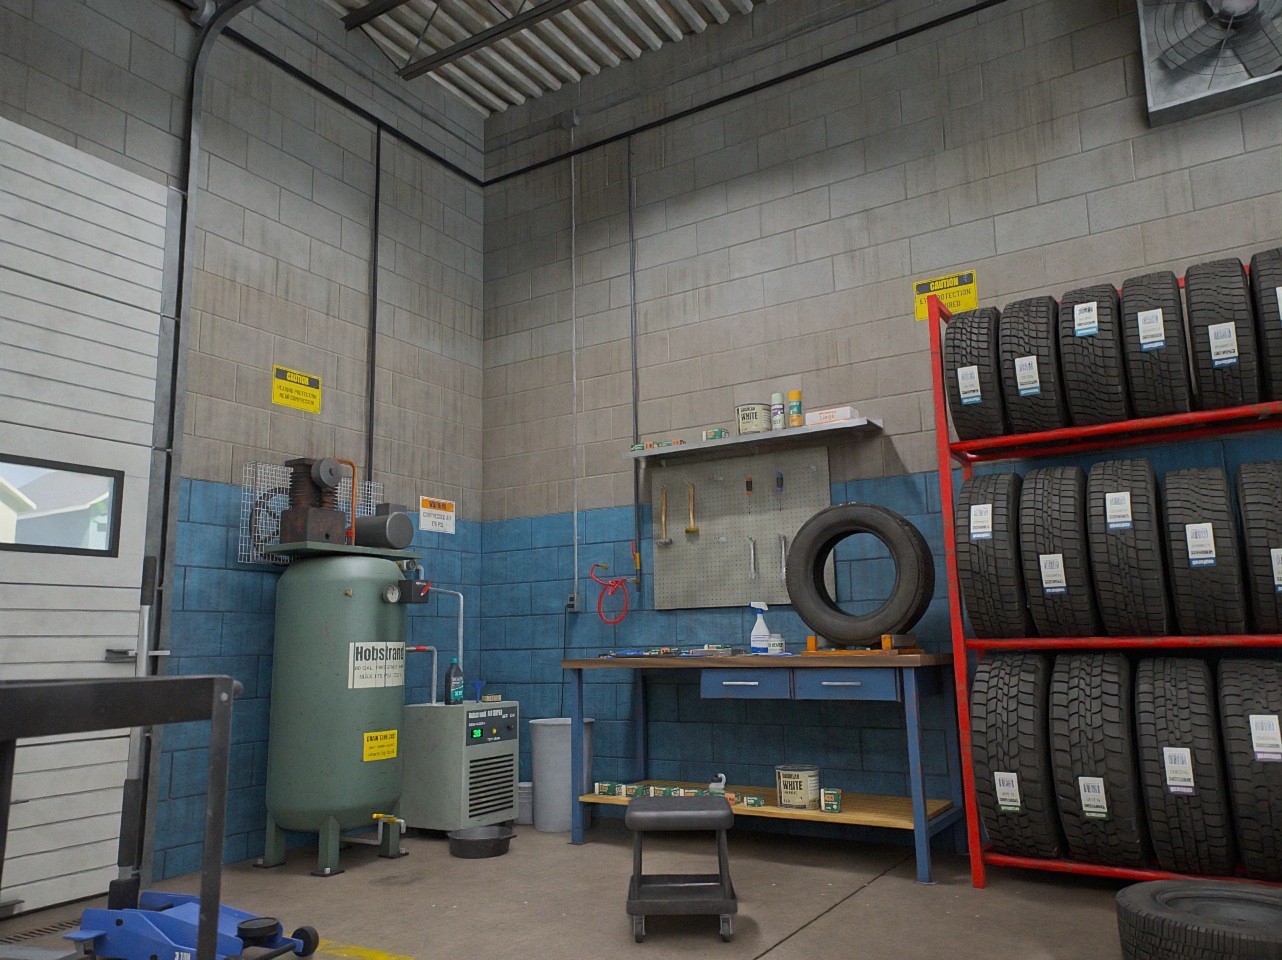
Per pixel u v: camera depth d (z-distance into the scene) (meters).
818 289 5.075
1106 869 3.505
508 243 6.312
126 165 4.328
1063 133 4.519
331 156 5.367
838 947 2.983
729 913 3.047
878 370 4.842
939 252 4.755
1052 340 3.742
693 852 4.379
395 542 4.716
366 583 4.363
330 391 5.174
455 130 6.315
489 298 6.337
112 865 3.903
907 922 3.239
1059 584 3.557
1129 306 3.607
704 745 5.067
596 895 3.655
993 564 3.669
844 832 4.614
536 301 6.116
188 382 4.465
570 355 5.908
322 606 4.287
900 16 5.047
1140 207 4.299
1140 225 4.292
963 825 4.275
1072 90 4.526
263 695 4.625
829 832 4.653
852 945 3.001
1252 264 3.526
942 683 4.470
